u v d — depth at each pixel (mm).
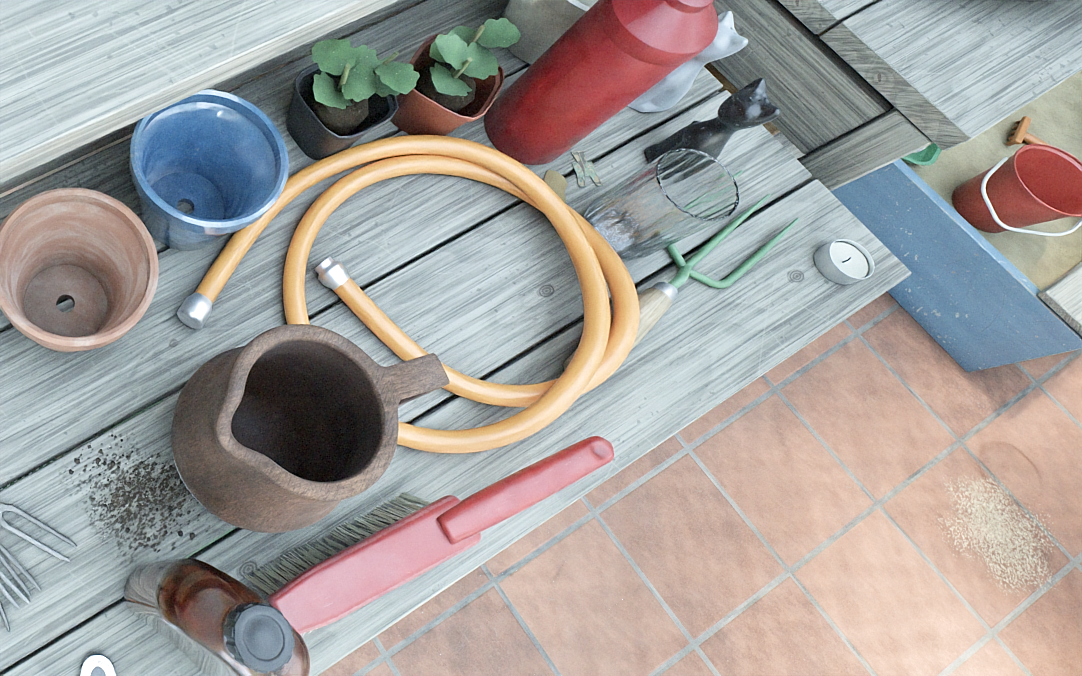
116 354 682
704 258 741
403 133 782
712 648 1393
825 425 1560
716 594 1428
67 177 749
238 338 692
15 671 584
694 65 747
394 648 1372
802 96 803
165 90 367
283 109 788
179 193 737
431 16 842
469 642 1381
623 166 778
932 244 1573
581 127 707
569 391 632
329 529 632
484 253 735
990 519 1500
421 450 660
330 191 735
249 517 542
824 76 779
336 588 560
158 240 721
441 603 1404
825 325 719
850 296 731
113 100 362
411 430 647
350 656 1365
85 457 647
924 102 717
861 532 1481
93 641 594
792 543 1468
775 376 1595
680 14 598
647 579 1433
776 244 750
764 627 1409
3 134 353
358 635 603
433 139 747
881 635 1412
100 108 360
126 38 376
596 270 685
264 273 717
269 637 408
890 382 1600
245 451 476
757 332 714
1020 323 1504
